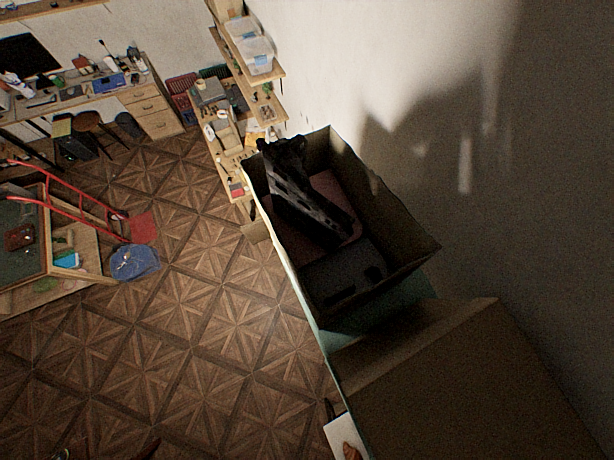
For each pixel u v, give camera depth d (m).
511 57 0.352
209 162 3.012
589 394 0.452
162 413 1.995
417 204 0.697
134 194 2.814
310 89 1.065
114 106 3.023
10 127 2.738
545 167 0.369
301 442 1.933
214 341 2.213
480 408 0.397
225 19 1.427
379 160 0.787
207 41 2.862
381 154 0.762
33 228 1.801
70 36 2.327
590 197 0.334
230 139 2.070
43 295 2.144
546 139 0.353
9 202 1.904
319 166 0.811
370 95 0.692
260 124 1.524
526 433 0.392
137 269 2.243
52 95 2.350
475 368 0.413
